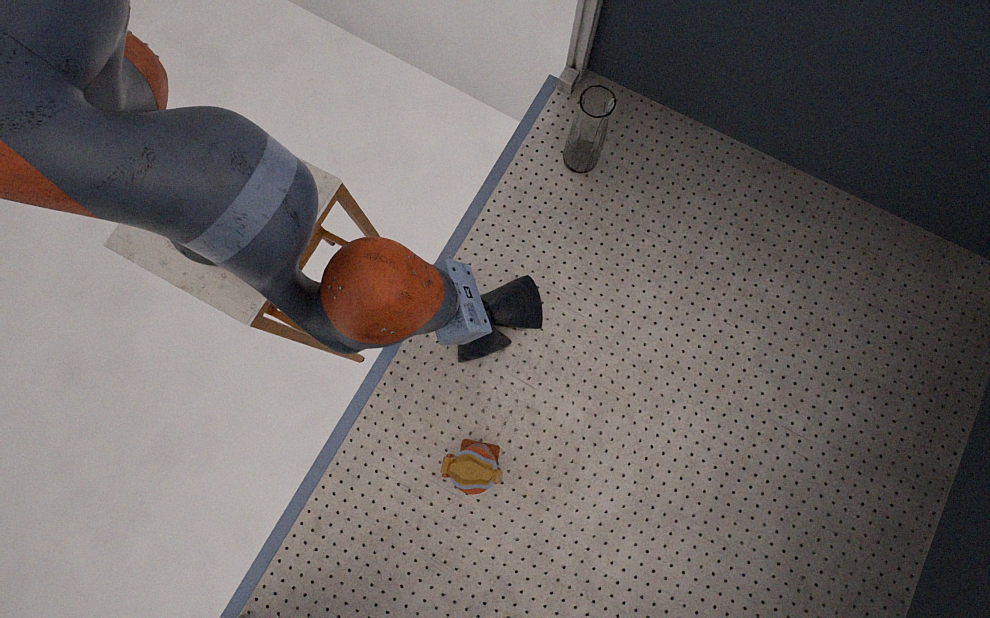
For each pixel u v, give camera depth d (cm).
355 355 170.5
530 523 93.1
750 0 80.0
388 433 96.7
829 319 100.9
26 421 178.4
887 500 93.6
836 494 93.9
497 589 90.8
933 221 101.6
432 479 94.8
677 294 102.2
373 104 204.4
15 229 193.8
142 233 103.6
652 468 95.0
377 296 53.1
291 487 173.3
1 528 170.9
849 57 80.1
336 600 90.5
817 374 98.6
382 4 181.1
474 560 91.8
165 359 182.8
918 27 71.1
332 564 91.8
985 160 84.0
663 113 110.8
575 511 93.6
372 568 91.6
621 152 108.9
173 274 101.7
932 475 94.5
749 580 90.9
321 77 207.1
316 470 95.6
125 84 56.7
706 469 95.0
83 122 36.2
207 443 176.5
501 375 98.9
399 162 198.9
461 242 105.1
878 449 95.6
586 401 97.7
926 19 69.7
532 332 100.7
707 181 107.3
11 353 183.6
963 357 99.2
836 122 92.2
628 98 111.6
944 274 102.7
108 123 37.5
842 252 103.9
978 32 68.0
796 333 100.3
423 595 90.6
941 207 97.4
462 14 162.5
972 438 95.0
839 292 102.1
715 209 106.0
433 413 97.4
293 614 90.1
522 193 107.0
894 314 101.0
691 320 101.0
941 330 100.3
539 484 94.5
